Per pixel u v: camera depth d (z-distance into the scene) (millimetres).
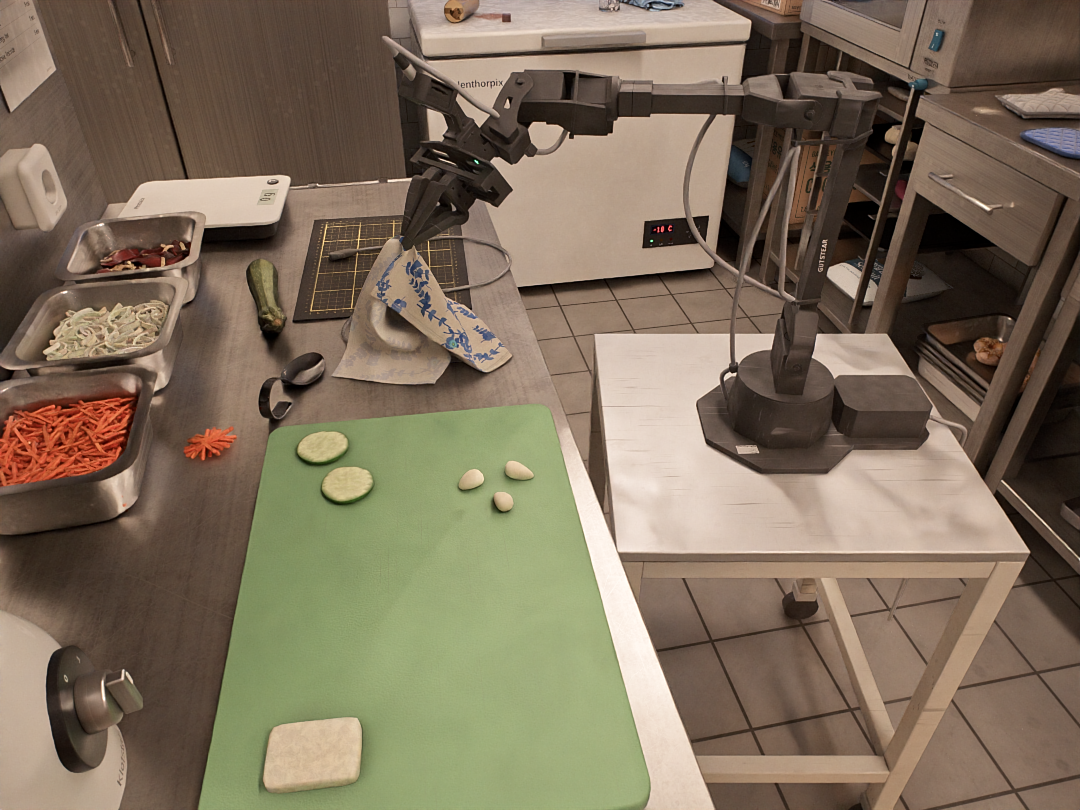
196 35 2089
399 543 664
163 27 2012
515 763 511
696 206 2693
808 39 2312
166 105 2179
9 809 407
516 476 721
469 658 574
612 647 582
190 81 2150
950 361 1939
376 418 800
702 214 2715
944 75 1757
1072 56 1771
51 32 2020
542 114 878
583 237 2675
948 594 1729
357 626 597
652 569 926
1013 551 907
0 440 722
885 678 1563
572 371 2412
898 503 970
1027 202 1500
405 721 535
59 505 674
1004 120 1607
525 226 2609
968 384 1890
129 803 506
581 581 631
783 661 1594
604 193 2597
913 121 1983
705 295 2787
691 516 952
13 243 934
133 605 631
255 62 2154
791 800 1371
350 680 560
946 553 907
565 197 2577
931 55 1790
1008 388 1643
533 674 564
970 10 1662
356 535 671
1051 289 1504
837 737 1464
